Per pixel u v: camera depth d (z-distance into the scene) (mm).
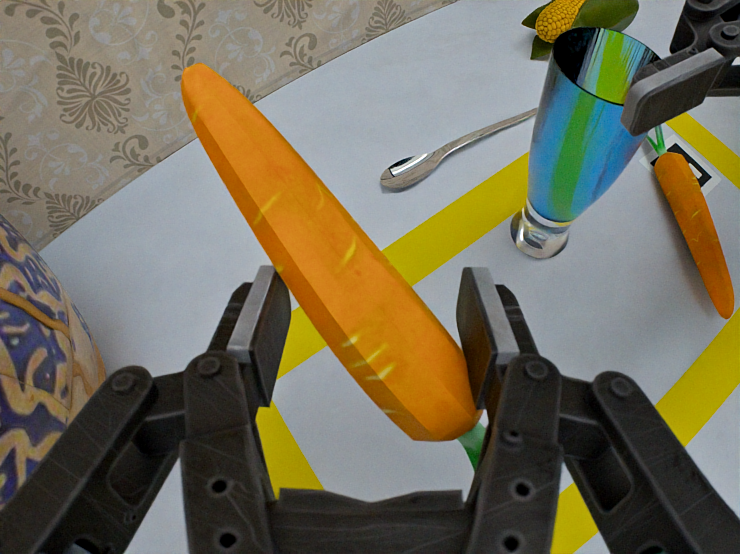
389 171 318
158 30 274
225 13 296
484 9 406
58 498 55
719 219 265
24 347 153
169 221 336
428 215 302
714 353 226
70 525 54
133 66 284
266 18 321
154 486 78
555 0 332
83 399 196
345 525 56
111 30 252
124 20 252
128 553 225
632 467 62
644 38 362
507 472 57
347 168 332
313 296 106
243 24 313
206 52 314
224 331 98
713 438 204
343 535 55
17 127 256
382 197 315
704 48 104
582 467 80
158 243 328
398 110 352
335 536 55
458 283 277
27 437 142
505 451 60
